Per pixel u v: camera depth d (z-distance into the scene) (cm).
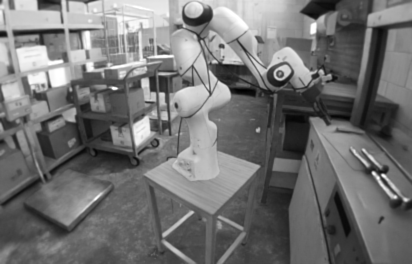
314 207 75.8
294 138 186.2
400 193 42.7
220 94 78.7
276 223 134.7
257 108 382.3
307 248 72.6
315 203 76.5
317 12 256.2
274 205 151.6
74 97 189.1
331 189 64.7
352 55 154.8
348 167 60.4
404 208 39.3
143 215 144.4
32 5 137.0
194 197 77.6
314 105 72.8
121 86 269.3
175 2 491.7
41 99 176.1
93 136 242.6
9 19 119.6
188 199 76.5
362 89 85.8
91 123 236.7
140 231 130.4
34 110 160.8
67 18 175.8
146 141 213.7
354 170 58.4
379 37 73.9
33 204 135.0
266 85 77.7
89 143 208.0
